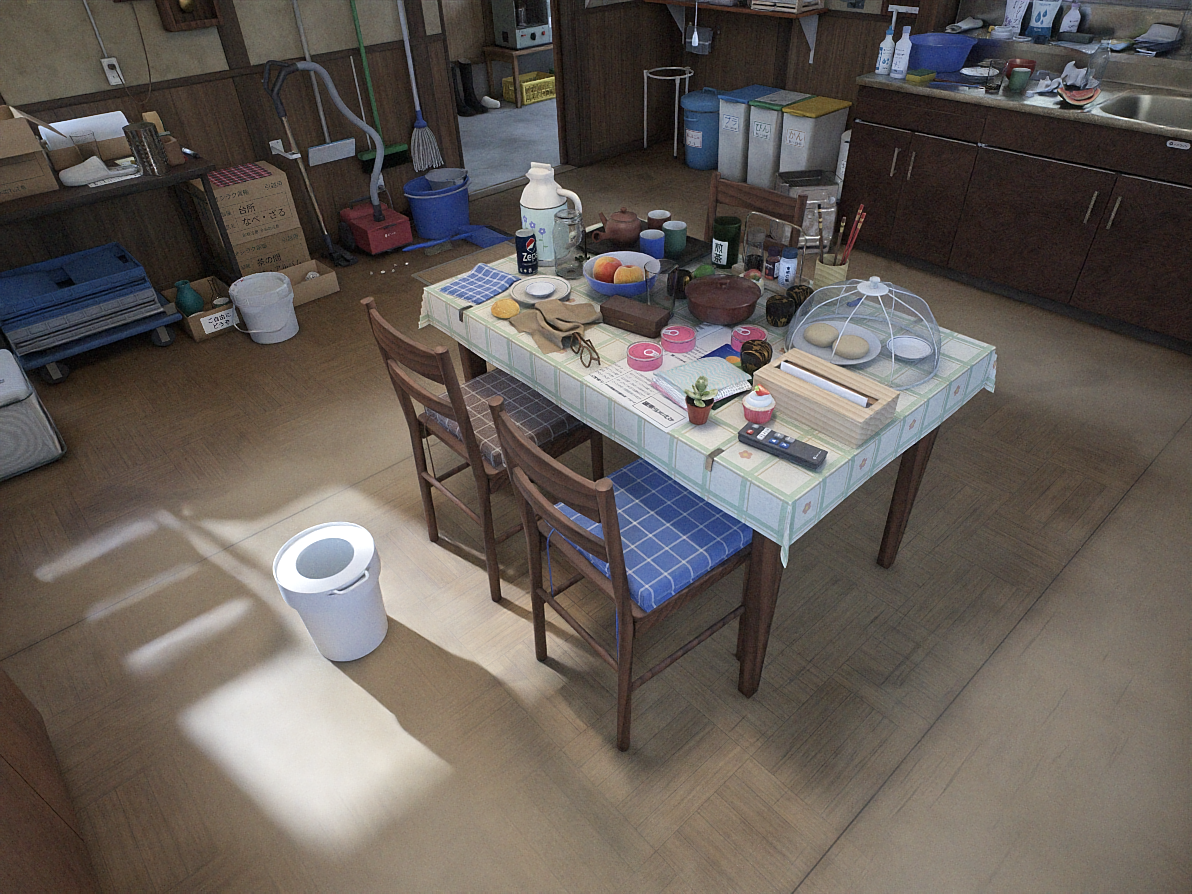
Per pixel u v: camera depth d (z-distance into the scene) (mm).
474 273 2177
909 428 1617
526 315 1930
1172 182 3060
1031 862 1564
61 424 2964
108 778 1781
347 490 2587
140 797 1741
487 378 2199
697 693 1909
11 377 2646
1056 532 2315
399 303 3700
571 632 2074
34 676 2019
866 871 1561
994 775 1714
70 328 3110
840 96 4579
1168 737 1773
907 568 2219
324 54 3835
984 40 3588
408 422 2097
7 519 2527
